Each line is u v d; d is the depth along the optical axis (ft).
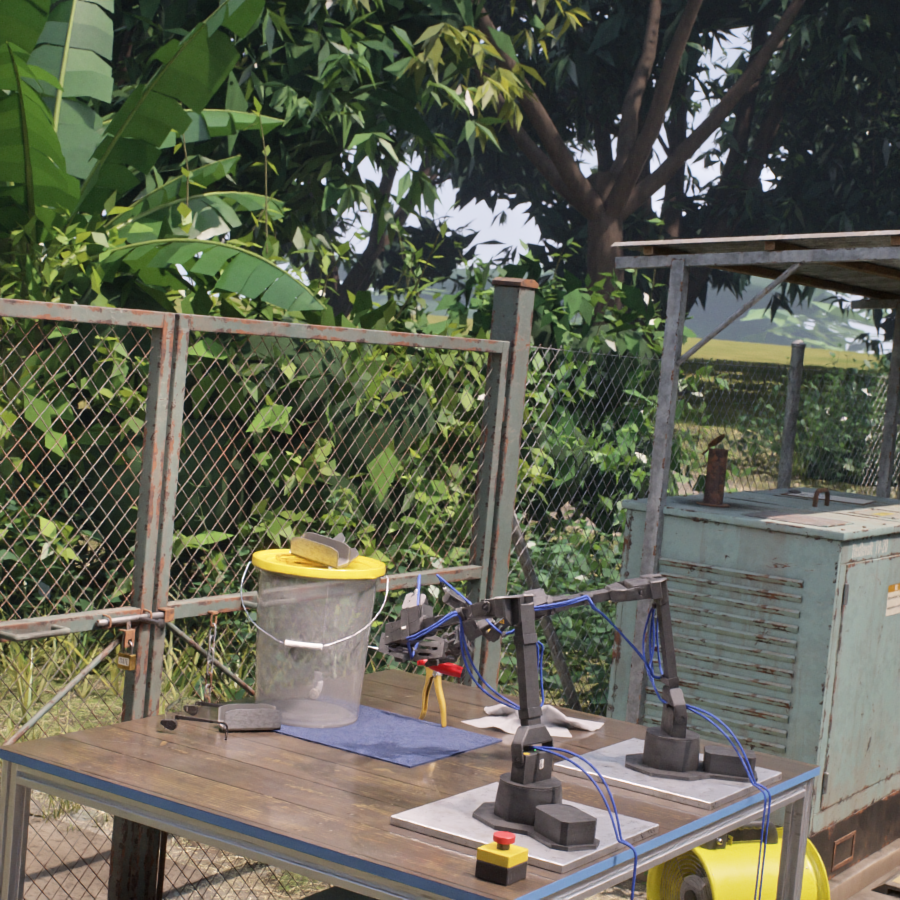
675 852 11.601
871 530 18.771
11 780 11.934
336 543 13.387
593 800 12.009
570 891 10.461
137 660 13.894
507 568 18.631
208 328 14.140
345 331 15.705
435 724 13.811
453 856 10.440
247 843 10.804
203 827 10.960
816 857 16.580
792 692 18.460
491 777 12.376
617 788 12.393
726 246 19.134
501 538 18.451
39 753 11.906
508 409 18.272
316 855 10.416
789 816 13.610
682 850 11.693
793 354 25.598
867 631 19.173
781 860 13.651
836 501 21.974
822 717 18.302
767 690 18.616
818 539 18.281
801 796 13.471
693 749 12.737
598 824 11.216
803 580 18.378
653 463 19.174
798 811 13.568
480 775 12.404
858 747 19.378
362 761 12.492
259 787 11.562
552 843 10.599
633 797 12.186
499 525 18.385
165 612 13.979
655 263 19.152
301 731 13.170
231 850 10.833
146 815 11.262
